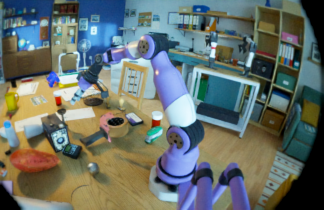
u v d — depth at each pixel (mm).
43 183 345
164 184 388
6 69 2837
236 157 1478
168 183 359
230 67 2138
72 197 334
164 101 353
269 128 1903
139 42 385
